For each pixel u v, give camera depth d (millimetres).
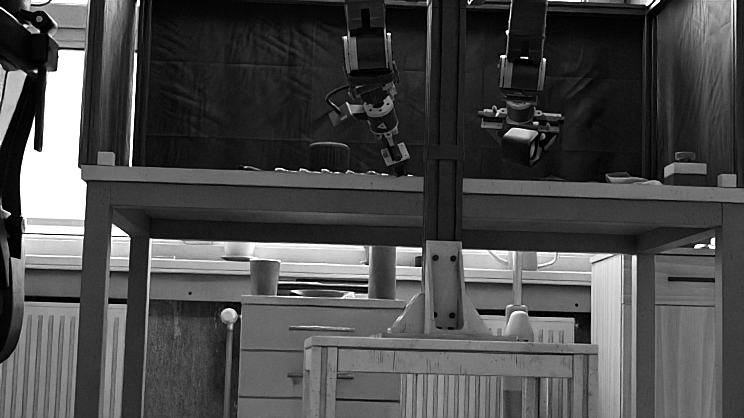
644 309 3195
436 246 2177
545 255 4300
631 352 3528
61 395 3989
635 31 3343
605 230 3133
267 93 3274
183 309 4165
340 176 2517
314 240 3171
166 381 4137
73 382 3996
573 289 4176
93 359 2462
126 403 3102
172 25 3277
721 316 2541
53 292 4099
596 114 3308
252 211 2535
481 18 3321
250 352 3327
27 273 4102
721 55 2794
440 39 2234
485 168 3279
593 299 3910
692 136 3009
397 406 3328
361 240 3177
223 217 3083
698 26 2982
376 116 2418
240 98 3265
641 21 3346
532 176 3278
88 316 2471
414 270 4133
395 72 2280
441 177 2197
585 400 2008
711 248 3597
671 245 2978
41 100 2661
